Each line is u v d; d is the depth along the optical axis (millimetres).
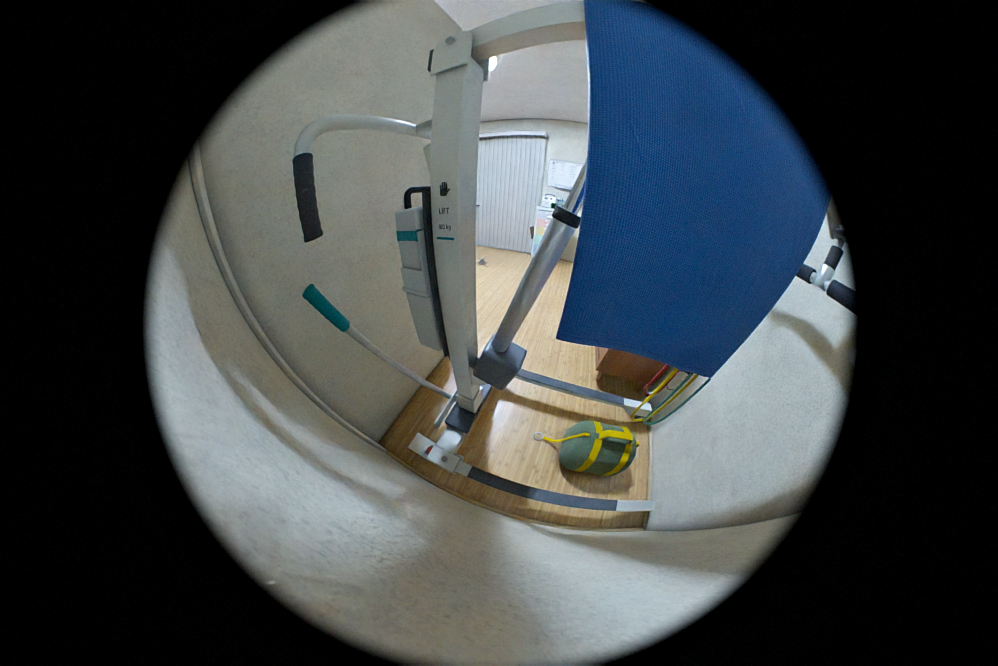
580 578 53
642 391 985
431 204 272
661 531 224
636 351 288
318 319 363
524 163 2105
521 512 505
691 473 307
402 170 441
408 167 455
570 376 1107
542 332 1433
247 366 76
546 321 1547
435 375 1066
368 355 587
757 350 207
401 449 687
